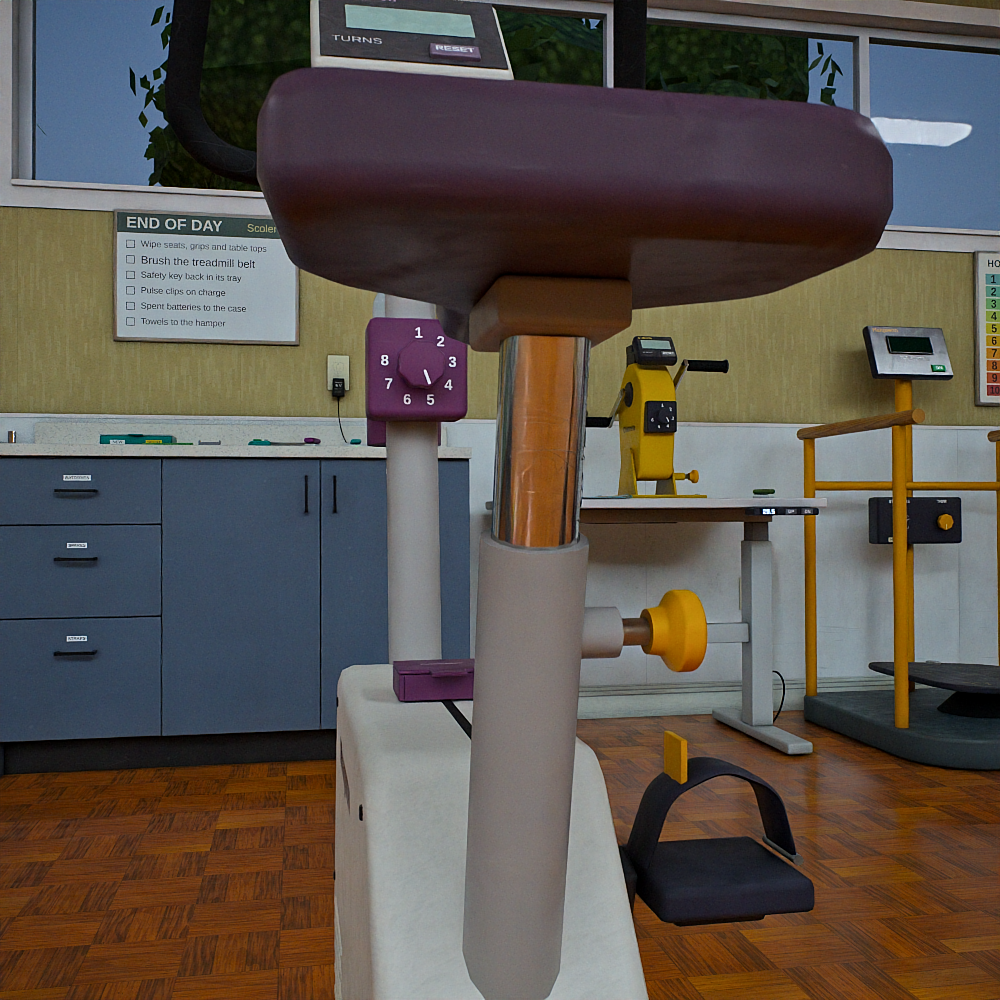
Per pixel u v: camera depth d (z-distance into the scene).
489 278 0.451
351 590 2.950
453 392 0.993
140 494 2.848
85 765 2.879
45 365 3.297
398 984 0.541
